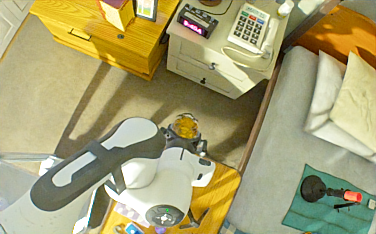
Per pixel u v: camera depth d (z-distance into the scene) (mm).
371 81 867
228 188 791
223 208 778
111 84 1563
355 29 868
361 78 871
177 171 459
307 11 1039
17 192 700
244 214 948
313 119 963
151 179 440
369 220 990
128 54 1258
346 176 1024
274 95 1158
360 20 808
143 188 428
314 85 1080
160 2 1197
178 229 752
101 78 1563
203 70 1255
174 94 1594
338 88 960
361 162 1043
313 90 1075
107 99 1544
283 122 1032
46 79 1523
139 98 1566
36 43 1558
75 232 1252
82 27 1133
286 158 1006
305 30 1041
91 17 1146
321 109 960
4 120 1443
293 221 954
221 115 1601
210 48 983
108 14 1057
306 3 994
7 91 1478
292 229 954
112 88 1560
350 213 987
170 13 1191
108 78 1568
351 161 1038
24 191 704
